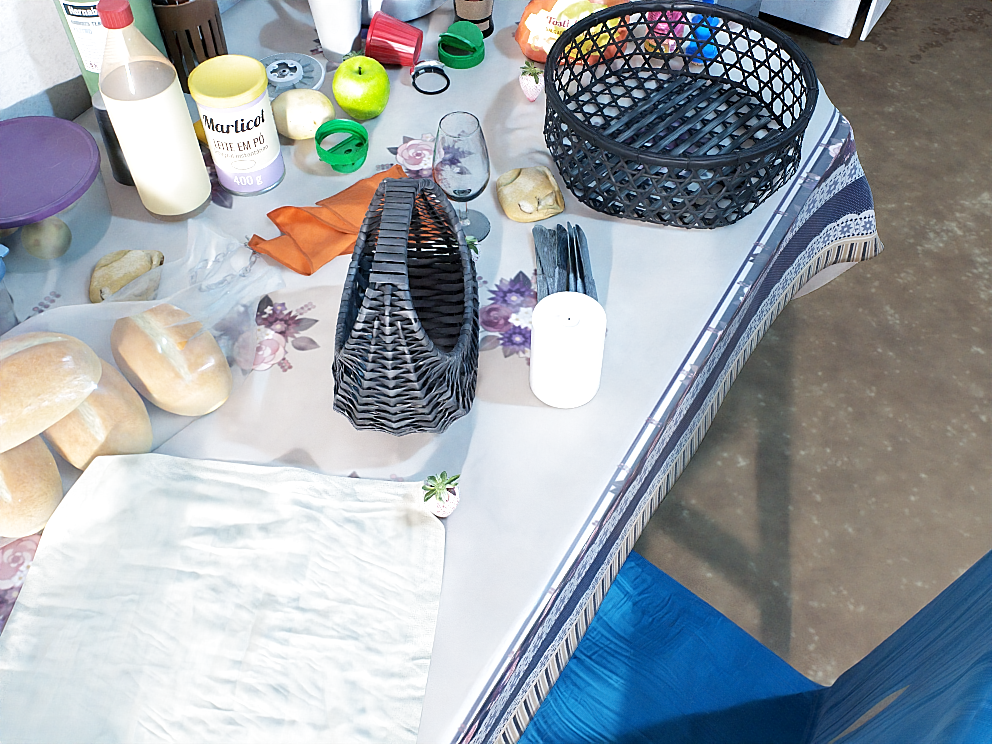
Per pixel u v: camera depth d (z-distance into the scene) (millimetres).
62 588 903
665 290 1125
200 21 1285
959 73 2701
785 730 1129
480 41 1392
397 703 830
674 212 1162
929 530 1829
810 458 1930
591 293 1109
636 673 1168
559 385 992
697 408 1219
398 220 872
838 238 1449
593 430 1002
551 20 1349
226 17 1448
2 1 1159
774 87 1357
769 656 1193
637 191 1148
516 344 1079
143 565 917
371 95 1278
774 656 1197
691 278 1133
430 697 830
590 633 1215
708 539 1823
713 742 1119
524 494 959
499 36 1444
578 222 1197
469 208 1215
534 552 912
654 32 1375
